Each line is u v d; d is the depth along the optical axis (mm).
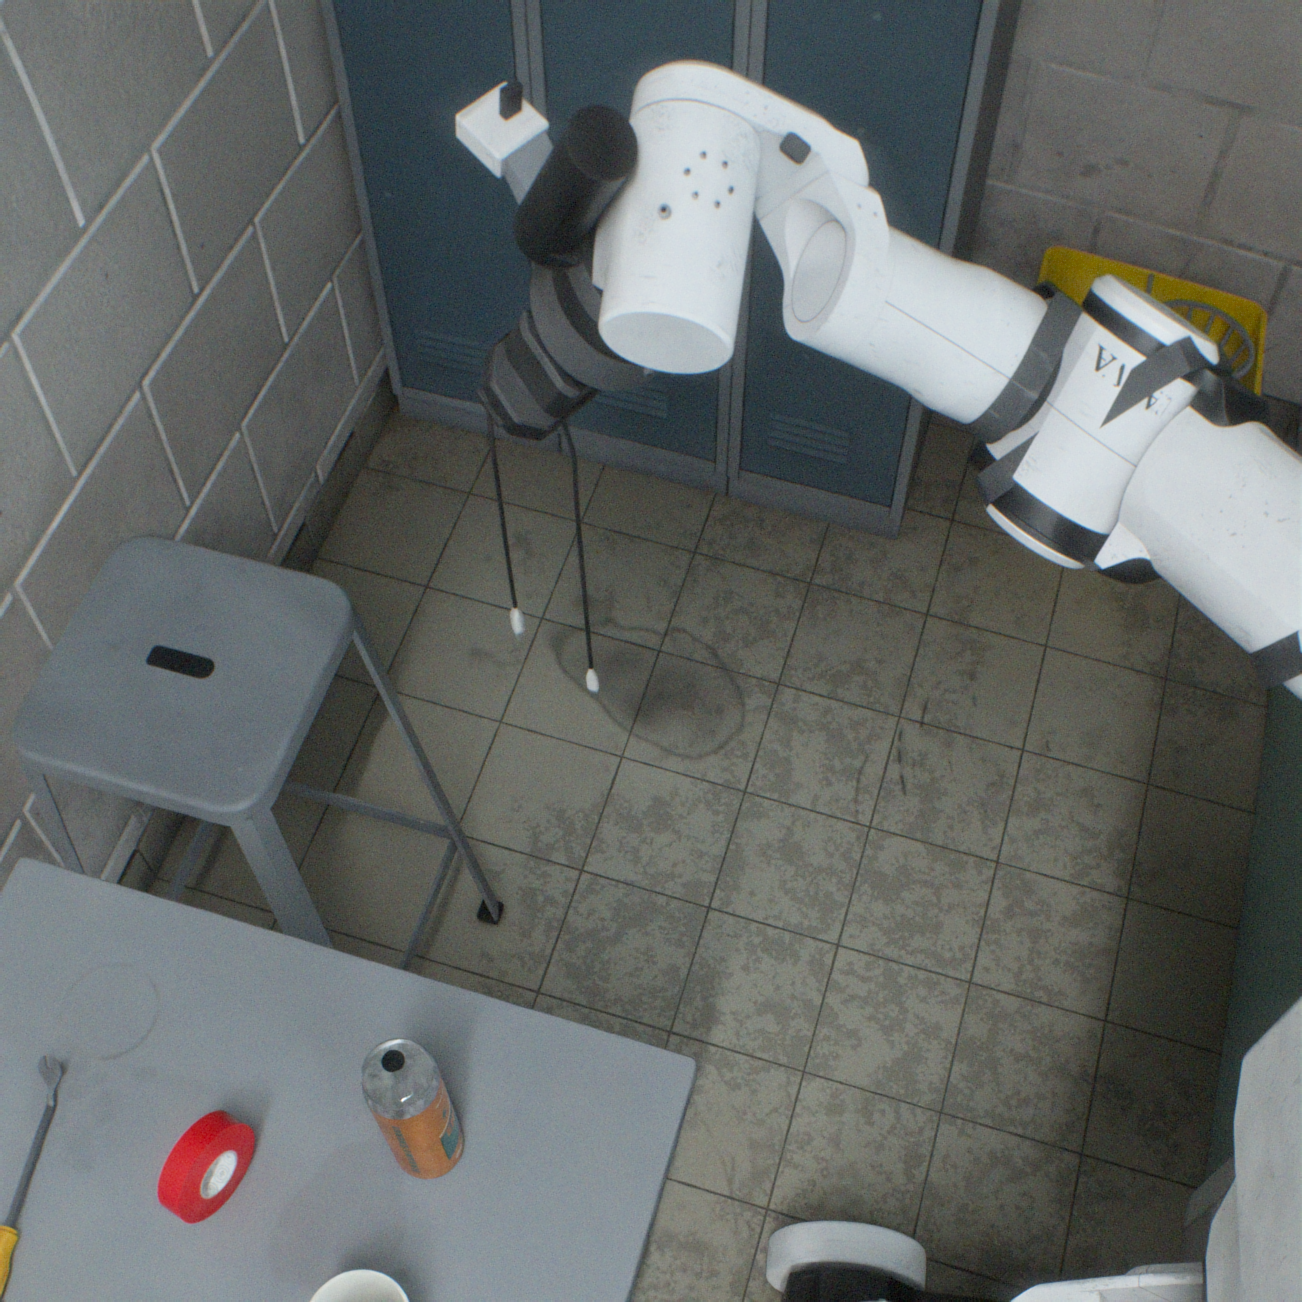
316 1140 1012
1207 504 679
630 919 1939
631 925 1935
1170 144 1959
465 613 2135
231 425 1819
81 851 1746
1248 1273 650
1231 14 1780
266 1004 1053
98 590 1316
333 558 2169
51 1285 964
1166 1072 1874
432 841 1977
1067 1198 1800
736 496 2238
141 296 1530
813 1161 1808
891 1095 1848
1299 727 1900
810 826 2007
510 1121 1023
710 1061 1858
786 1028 1881
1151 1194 1806
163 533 1733
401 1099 886
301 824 1980
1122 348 671
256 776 1238
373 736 2042
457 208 1891
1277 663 676
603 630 2131
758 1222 1773
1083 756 2069
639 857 1978
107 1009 1047
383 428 2275
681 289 588
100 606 1308
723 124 584
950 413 711
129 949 1067
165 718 1260
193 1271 972
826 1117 1832
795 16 1522
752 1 1520
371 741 2039
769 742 2062
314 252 1890
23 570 1481
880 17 1495
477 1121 1022
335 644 1302
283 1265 976
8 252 1288
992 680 2118
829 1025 1885
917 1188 1798
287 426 1971
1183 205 2038
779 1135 1820
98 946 1067
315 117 1770
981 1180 1805
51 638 1563
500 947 1915
